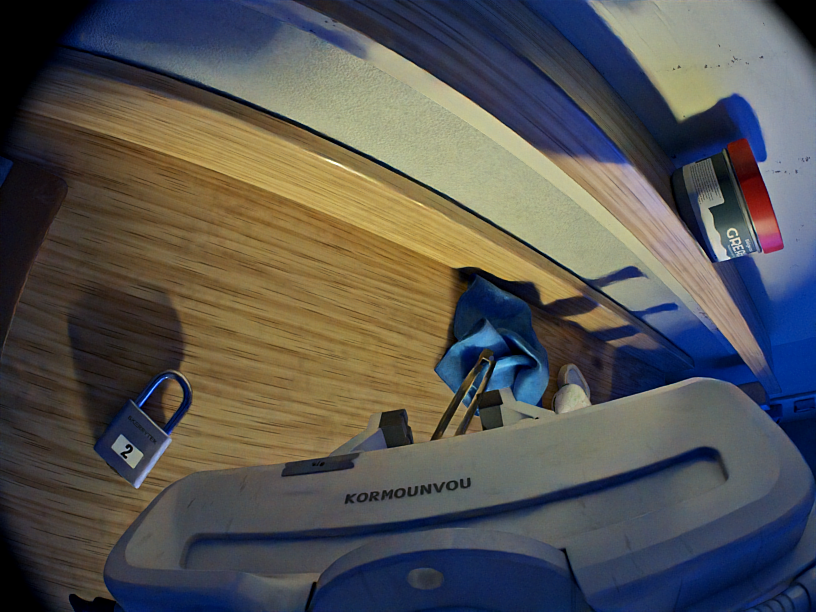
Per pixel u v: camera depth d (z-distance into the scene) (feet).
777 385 1.487
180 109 0.726
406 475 0.371
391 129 0.916
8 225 0.569
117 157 0.783
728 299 0.762
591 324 1.825
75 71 0.531
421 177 1.090
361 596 0.226
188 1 0.513
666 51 0.525
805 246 0.943
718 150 0.716
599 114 0.529
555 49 0.496
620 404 0.395
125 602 0.215
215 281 0.934
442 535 0.228
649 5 0.446
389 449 0.425
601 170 0.476
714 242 0.664
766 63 0.456
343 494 0.360
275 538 0.322
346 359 1.131
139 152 0.824
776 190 0.768
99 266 0.743
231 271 0.964
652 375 2.410
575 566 0.226
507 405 0.518
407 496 0.341
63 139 0.674
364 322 1.188
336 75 0.753
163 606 0.209
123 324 0.770
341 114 0.870
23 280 0.598
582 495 0.301
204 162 0.920
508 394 0.547
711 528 0.212
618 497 0.286
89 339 0.710
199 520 0.345
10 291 0.572
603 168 0.472
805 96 0.476
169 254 0.864
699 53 0.502
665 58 0.540
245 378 0.946
